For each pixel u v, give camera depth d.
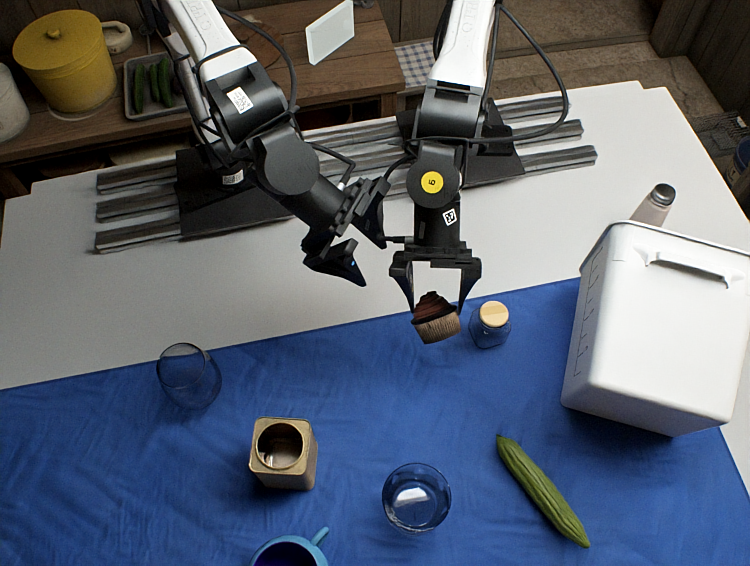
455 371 0.975
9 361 0.992
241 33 1.890
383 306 1.033
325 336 1.007
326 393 0.961
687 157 1.183
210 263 1.078
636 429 0.924
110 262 1.082
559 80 0.771
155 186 1.163
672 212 1.119
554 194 1.141
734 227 1.102
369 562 0.840
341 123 2.214
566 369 0.945
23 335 1.015
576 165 1.160
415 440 0.923
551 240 1.092
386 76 1.820
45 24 1.680
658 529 0.852
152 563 0.840
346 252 0.688
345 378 0.972
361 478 0.897
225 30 0.691
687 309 0.784
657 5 2.699
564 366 0.976
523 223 1.110
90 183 1.170
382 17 1.954
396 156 1.149
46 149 1.730
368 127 1.185
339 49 1.881
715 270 0.778
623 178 1.158
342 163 1.149
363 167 1.144
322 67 1.843
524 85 2.492
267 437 0.911
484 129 1.160
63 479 0.897
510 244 1.089
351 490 0.889
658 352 0.773
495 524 0.862
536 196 1.139
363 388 0.964
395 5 2.102
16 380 0.975
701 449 0.906
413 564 0.838
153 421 0.941
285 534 0.860
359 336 1.007
